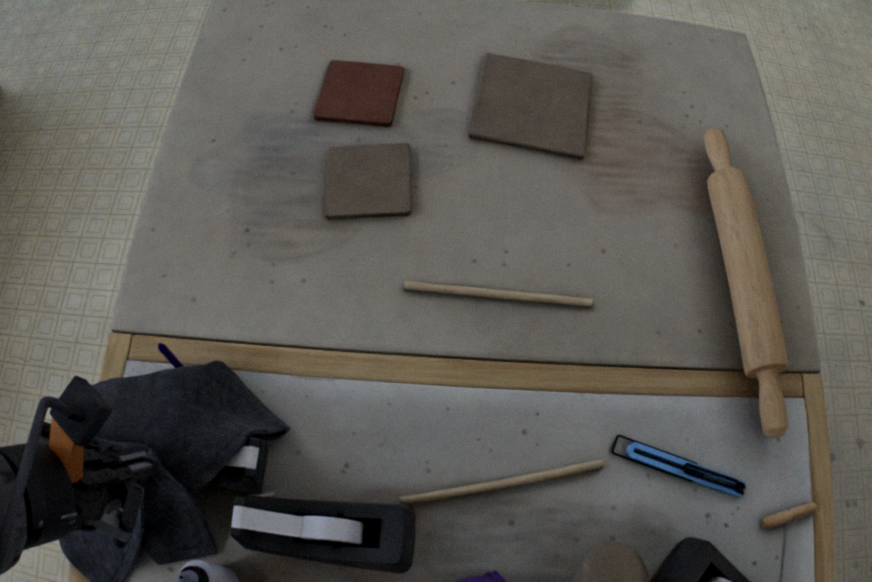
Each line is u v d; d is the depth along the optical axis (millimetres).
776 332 667
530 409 682
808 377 698
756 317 677
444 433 670
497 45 887
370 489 645
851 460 1466
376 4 918
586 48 890
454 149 811
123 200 1738
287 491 642
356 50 879
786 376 699
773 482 648
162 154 805
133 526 465
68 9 2084
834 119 1925
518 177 796
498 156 808
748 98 866
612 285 740
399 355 706
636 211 781
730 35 920
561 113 828
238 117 829
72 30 2034
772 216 785
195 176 792
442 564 616
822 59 2044
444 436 669
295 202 777
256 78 857
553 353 707
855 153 1871
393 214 766
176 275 736
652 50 895
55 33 2032
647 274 747
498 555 620
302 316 719
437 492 637
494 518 635
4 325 1577
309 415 675
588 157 811
